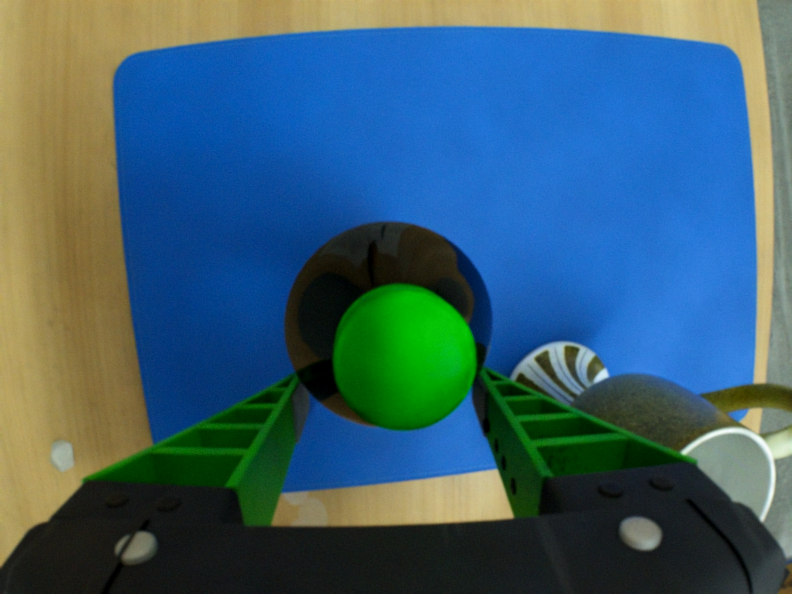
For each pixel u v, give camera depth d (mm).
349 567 53
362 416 91
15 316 275
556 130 292
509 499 107
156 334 282
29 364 279
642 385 199
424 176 287
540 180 294
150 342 282
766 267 322
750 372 326
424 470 307
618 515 60
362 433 301
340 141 281
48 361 280
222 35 270
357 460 302
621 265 306
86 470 290
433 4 280
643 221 304
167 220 276
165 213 275
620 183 300
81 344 281
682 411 171
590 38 288
